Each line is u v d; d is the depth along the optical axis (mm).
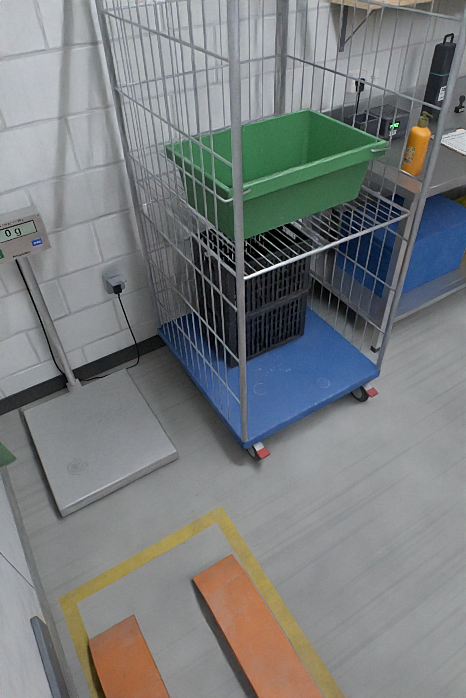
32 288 1845
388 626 1539
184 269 2289
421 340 2490
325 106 2150
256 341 2088
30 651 1187
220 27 1632
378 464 1973
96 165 1765
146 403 2140
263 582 1652
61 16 1429
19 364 2112
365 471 1952
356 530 1775
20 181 1656
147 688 1366
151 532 1793
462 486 1888
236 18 872
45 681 1191
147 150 1835
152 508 1863
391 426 2107
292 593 1623
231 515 1834
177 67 1638
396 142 2114
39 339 2090
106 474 1886
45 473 1901
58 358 2207
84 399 2166
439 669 1446
